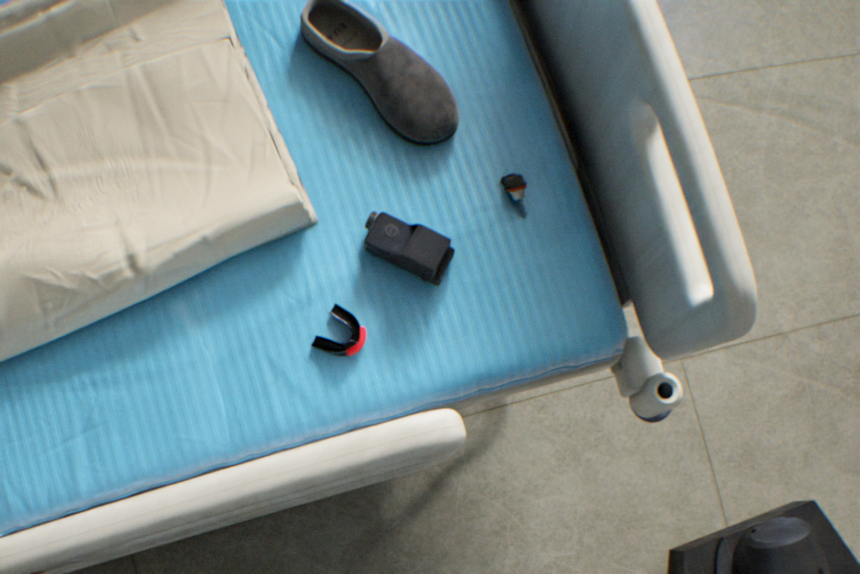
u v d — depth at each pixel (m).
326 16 1.232
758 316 1.912
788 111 1.880
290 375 1.275
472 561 1.981
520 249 1.245
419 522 1.985
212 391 1.285
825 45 1.863
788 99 1.879
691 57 1.891
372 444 1.049
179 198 1.262
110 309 1.249
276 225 1.215
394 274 1.259
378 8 1.241
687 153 0.962
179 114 1.254
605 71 1.092
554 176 1.237
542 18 1.244
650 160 1.089
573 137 1.331
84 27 1.237
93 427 1.297
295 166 1.261
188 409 1.286
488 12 1.230
